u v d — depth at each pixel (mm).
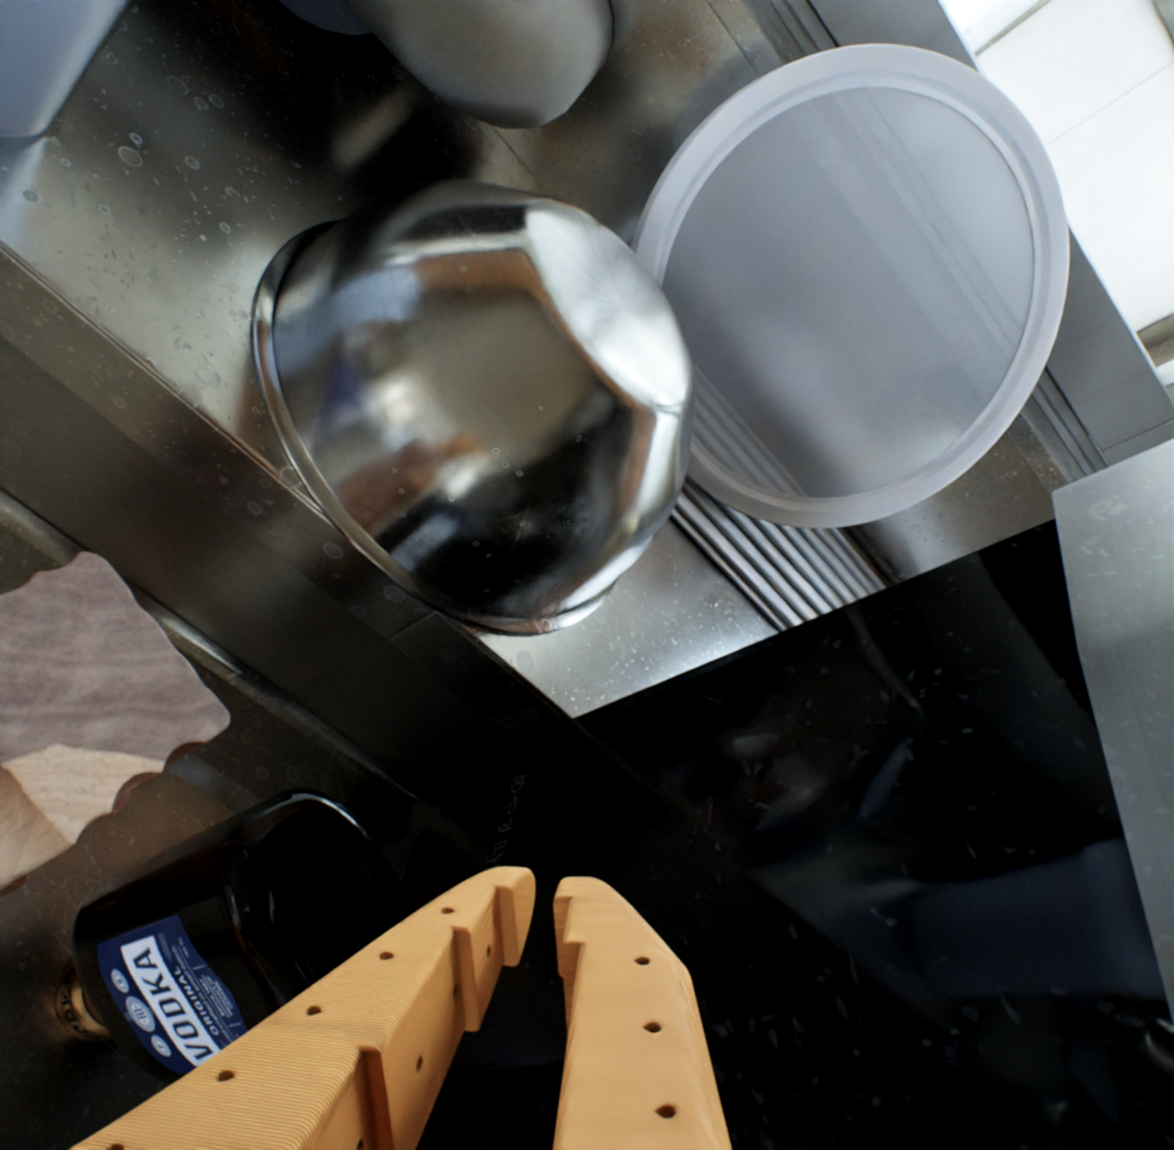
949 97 392
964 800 181
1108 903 148
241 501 281
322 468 275
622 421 281
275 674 350
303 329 276
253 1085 77
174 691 168
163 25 313
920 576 235
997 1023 148
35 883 280
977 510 556
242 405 270
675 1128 70
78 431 281
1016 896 160
